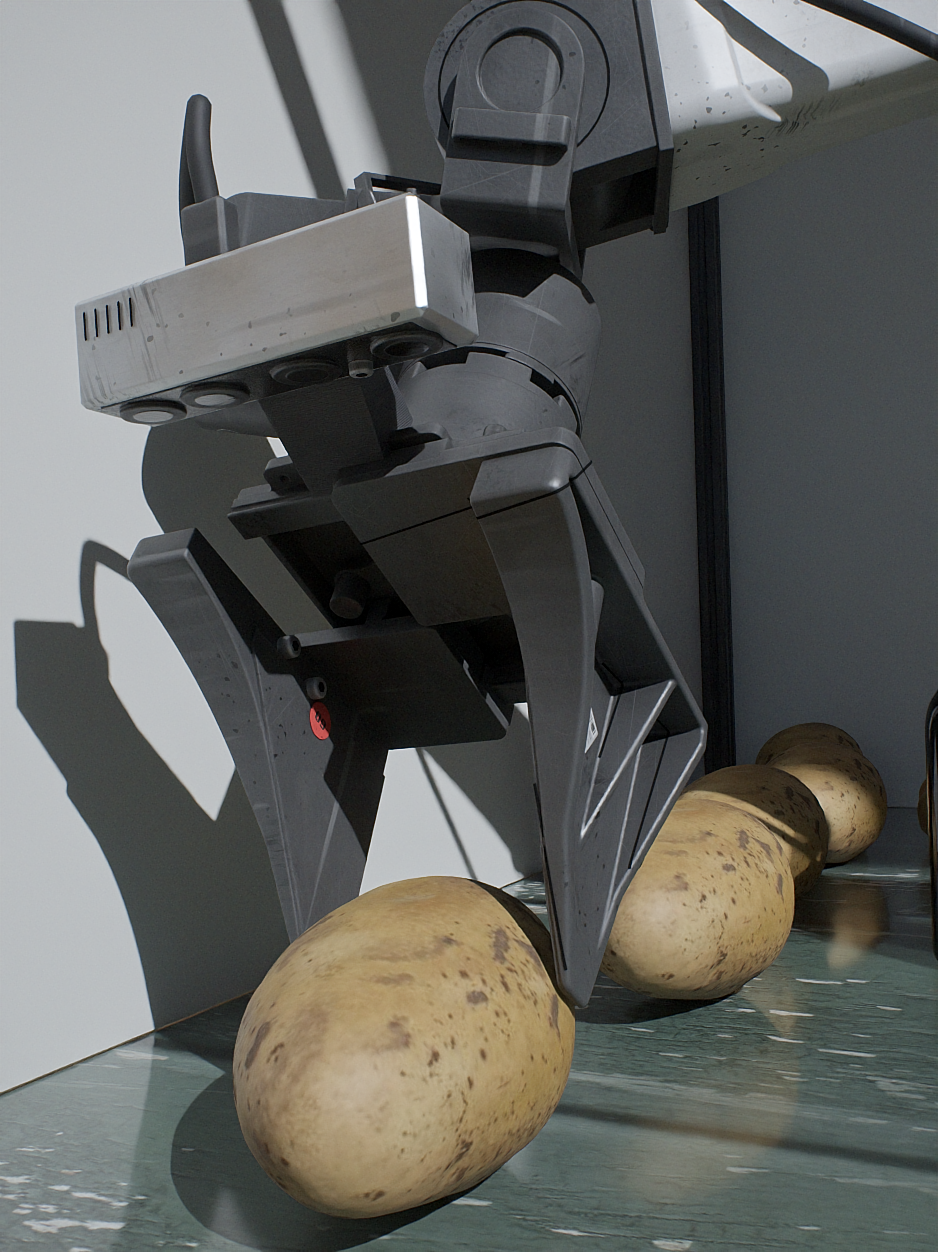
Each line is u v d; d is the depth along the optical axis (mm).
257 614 313
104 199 388
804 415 925
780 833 512
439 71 345
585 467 259
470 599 300
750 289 944
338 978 246
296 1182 224
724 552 936
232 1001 429
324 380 265
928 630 882
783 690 931
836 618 913
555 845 273
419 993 245
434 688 333
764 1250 242
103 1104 332
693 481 939
